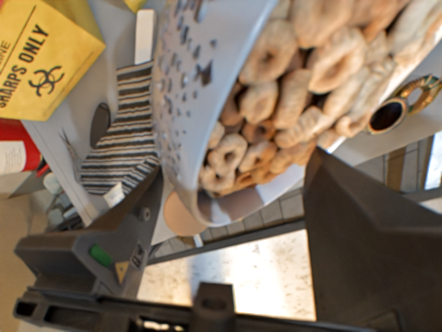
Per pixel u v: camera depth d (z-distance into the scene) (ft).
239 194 0.462
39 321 0.278
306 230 0.299
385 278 0.175
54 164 1.444
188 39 0.186
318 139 0.274
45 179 4.007
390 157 2.958
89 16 0.911
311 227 0.286
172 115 0.231
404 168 2.968
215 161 0.275
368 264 0.192
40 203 4.982
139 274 0.366
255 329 0.167
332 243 0.242
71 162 1.390
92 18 0.930
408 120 0.789
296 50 0.191
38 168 2.121
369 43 0.191
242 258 1.352
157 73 0.239
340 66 0.190
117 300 0.263
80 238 0.213
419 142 2.795
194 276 1.566
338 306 0.237
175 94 0.215
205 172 0.314
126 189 1.330
